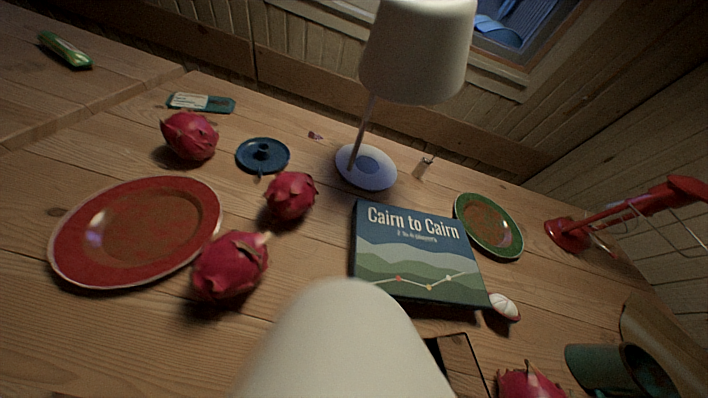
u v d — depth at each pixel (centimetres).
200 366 24.3
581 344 36.4
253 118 55.4
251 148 47.5
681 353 41.3
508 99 84.8
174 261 28.6
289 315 5.7
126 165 37.3
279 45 86.6
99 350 22.9
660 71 69.0
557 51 69.8
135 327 24.8
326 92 96.3
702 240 55.8
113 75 51.1
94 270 25.8
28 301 23.8
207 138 38.7
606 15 61.4
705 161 59.3
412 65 27.2
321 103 103.3
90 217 29.3
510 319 34.1
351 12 71.9
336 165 50.3
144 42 97.6
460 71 29.5
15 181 31.0
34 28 54.1
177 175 36.7
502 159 104.7
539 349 36.7
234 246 25.2
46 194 31.0
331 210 43.4
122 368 22.6
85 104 43.3
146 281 26.2
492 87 82.0
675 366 39.8
